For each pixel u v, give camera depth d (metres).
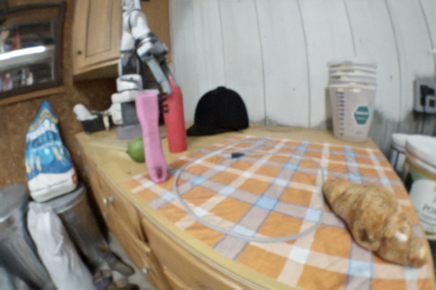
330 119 0.533
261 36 0.625
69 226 0.675
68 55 0.903
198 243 0.143
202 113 0.615
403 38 0.242
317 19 0.454
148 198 0.225
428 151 0.105
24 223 0.450
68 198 0.709
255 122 0.755
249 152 0.390
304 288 0.078
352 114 0.353
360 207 0.104
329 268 0.087
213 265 0.124
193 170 0.316
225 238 0.145
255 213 0.178
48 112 0.795
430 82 0.189
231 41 0.724
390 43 0.291
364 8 0.310
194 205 0.205
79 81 1.024
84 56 0.746
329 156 0.308
